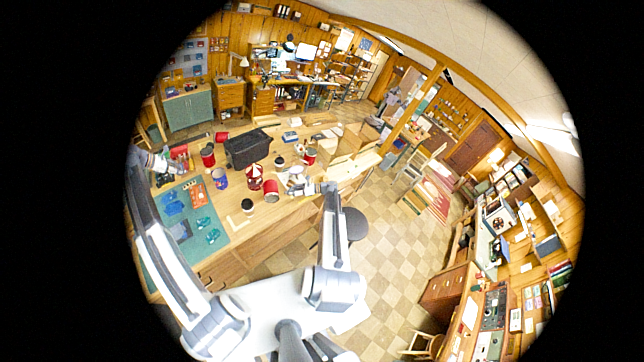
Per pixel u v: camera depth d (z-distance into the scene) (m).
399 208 2.614
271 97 2.363
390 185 2.885
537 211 1.496
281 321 0.373
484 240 1.848
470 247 1.820
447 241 2.651
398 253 2.064
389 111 5.166
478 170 4.498
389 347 1.244
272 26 1.663
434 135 4.573
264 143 0.852
